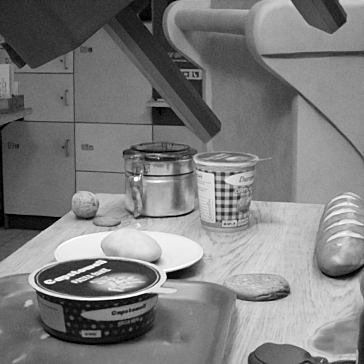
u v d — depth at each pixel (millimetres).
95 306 804
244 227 1260
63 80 4574
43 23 245
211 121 289
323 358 779
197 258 1050
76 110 4598
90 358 790
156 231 1250
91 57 4517
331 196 2224
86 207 1296
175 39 2741
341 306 939
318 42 2084
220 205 1234
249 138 2529
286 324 887
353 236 1073
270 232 1246
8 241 4615
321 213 1360
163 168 1306
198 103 284
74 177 4680
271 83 2337
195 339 838
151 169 1307
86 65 4532
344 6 2086
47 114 4635
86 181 4673
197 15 2520
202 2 2742
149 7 4867
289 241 1199
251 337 852
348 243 1046
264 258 1119
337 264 1019
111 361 784
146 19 4886
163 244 1140
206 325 875
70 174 4681
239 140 2609
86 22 247
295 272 1060
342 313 917
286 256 1128
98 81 4537
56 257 1051
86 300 797
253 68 2452
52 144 4666
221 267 1081
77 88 4570
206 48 2779
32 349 808
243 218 1251
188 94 281
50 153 4680
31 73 4605
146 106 4511
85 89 4562
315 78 2119
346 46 2109
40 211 4767
